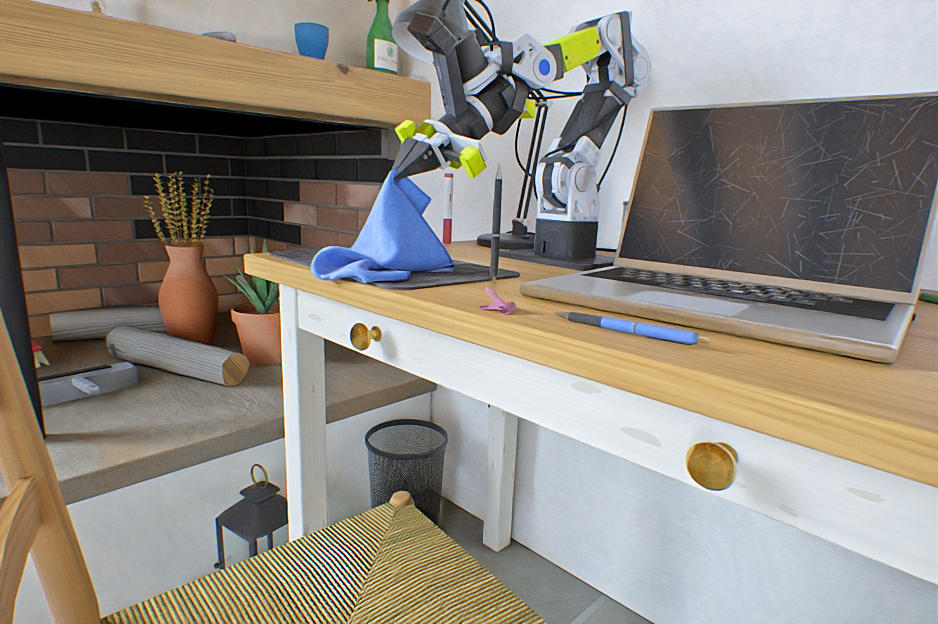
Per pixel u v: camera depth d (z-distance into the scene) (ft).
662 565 3.672
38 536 1.538
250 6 3.894
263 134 6.671
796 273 2.061
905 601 2.746
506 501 4.392
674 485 3.533
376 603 1.859
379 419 4.699
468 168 2.287
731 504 3.292
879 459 1.017
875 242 1.928
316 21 4.257
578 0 3.543
